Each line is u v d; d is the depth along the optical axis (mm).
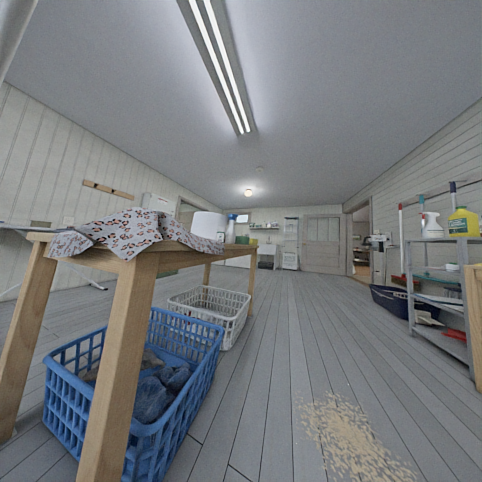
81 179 1403
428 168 1271
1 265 1032
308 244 3215
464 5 601
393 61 789
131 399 222
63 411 362
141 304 228
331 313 1156
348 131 1269
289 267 3168
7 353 346
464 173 1007
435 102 987
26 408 418
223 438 378
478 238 650
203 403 457
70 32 748
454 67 799
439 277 1128
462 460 363
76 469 314
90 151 1454
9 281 1066
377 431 411
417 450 376
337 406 471
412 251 1382
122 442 212
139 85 987
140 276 224
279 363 631
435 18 638
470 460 363
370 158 1618
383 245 1703
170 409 299
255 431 396
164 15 674
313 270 3093
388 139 1333
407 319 1107
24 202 1108
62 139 1272
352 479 322
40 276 386
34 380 499
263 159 1752
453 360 710
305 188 2530
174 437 333
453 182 996
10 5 126
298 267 3360
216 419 418
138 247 198
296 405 467
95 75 941
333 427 415
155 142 1557
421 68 812
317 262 3097
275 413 441
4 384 344
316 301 1401
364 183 2219
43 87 1038
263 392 502
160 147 1636
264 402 471
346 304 1368
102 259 274
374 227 2008
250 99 1039
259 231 3882
